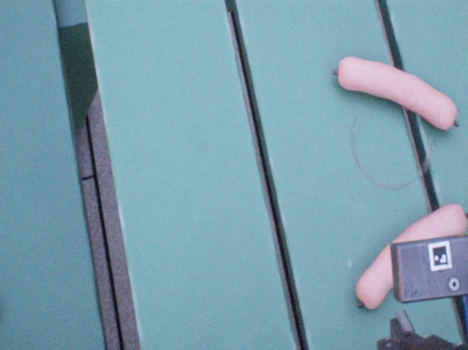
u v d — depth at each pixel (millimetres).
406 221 909
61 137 1240
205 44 961
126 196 915
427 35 964
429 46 961
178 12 971
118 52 958
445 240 639
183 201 914
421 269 636
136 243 902
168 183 919
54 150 1235
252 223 908
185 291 889
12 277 1187
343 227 907
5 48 1275
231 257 898
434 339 697
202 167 923
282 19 969
